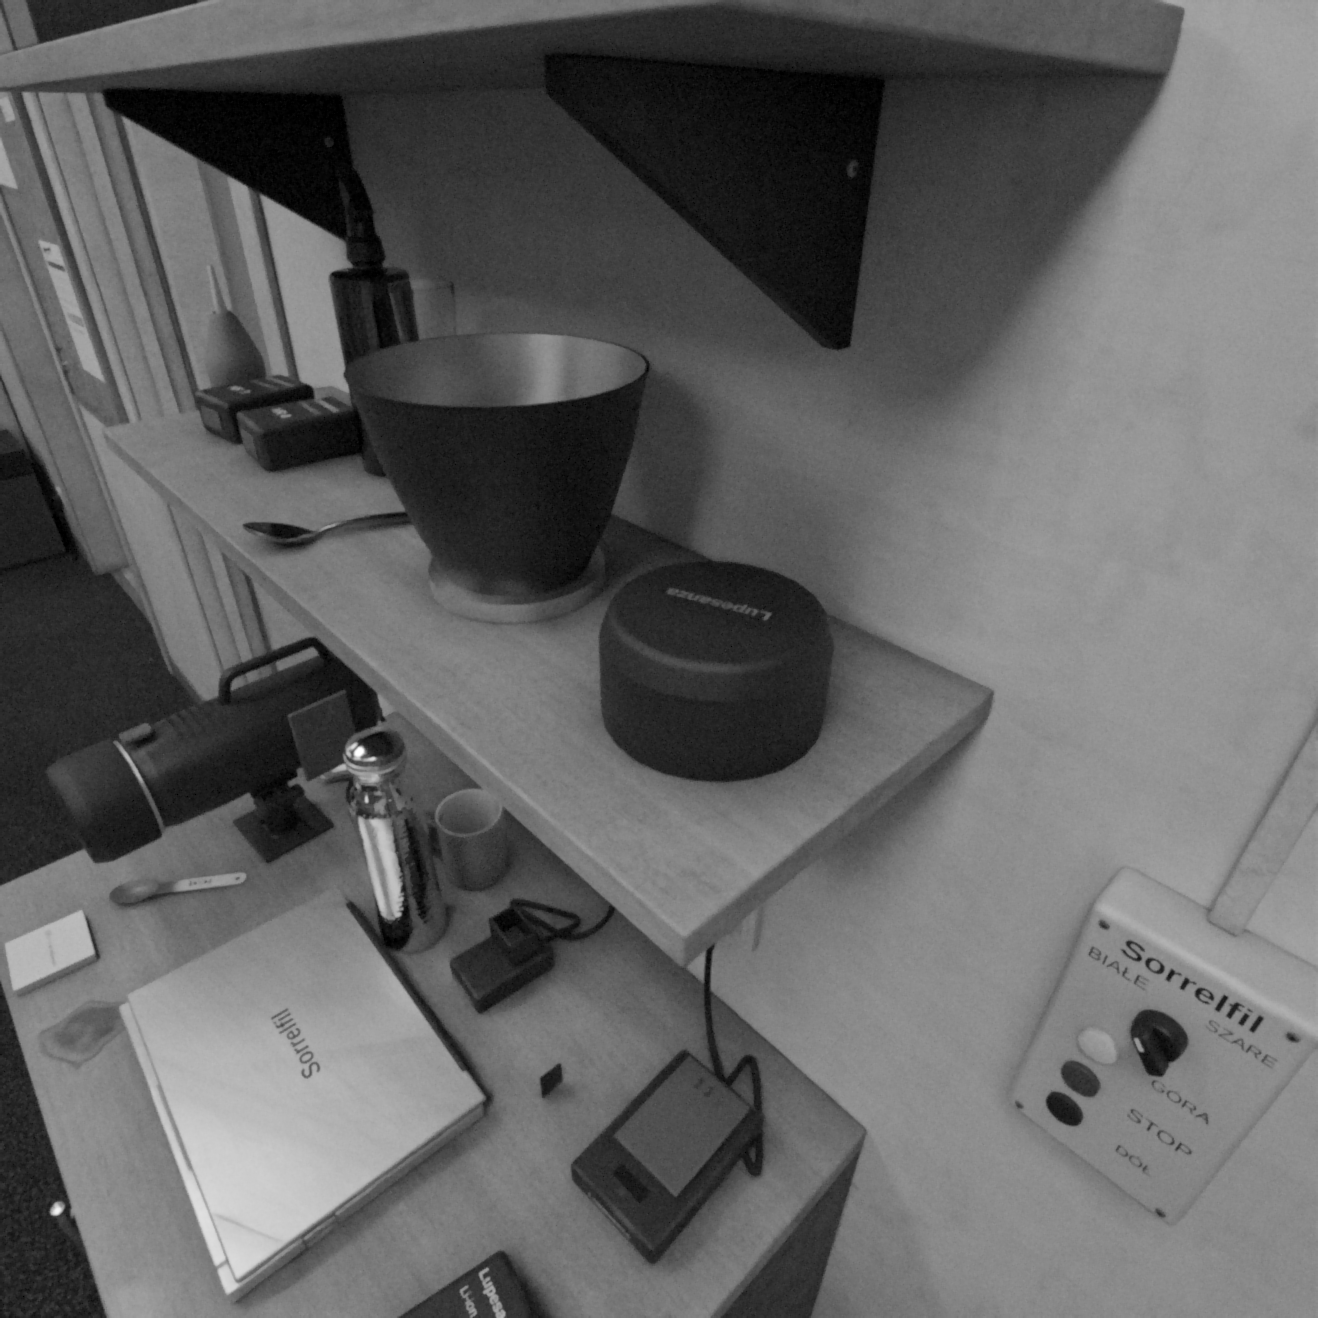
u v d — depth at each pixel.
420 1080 0.760
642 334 0.595
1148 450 0.381
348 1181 0.686
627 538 0.651
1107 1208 0.575
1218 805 0.417
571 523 0.507
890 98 0.407
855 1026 0.715
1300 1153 0.452
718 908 0.346
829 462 0.516
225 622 2.192
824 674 0.413
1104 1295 0.610
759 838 0.380
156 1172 0.715
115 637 3.134
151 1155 0.727
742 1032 0.838
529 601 0.535
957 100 0.385
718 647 0.393
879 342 0.461
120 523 2.610
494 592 0.538
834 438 0.507
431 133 0.690
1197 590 0.387
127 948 0.909
